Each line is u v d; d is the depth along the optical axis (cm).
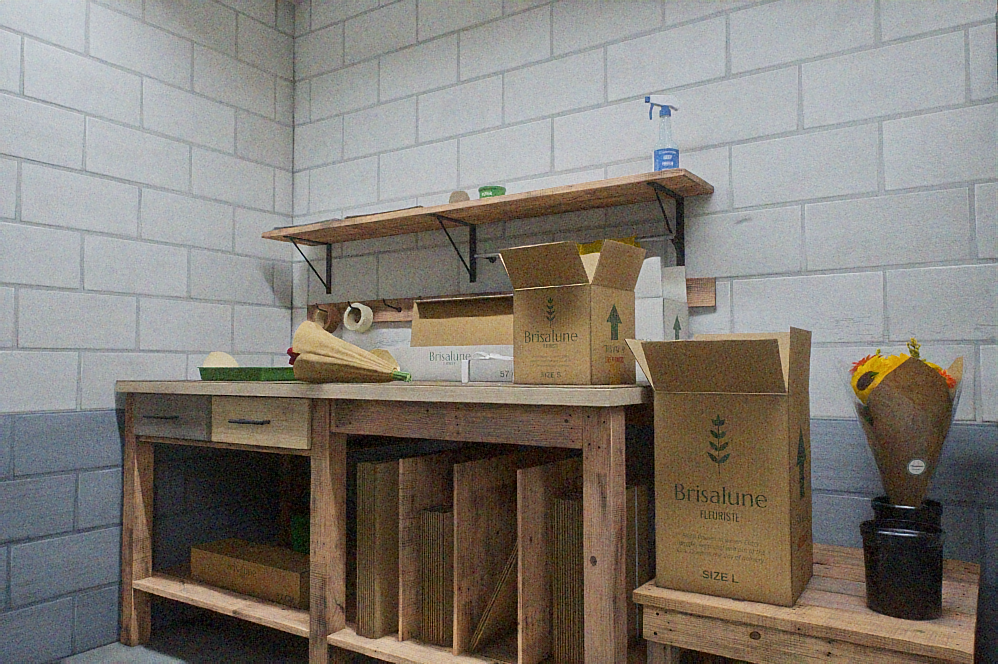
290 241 307.0
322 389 201.1
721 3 224.4
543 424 166.7
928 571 140.7
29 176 237.9
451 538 195.7
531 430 168.4
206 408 232.3
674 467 160.9
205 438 231.9
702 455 157.9
